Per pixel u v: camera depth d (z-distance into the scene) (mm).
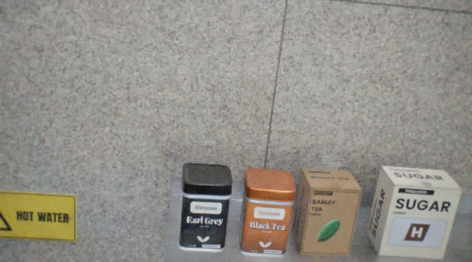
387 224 852
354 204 827
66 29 875
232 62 914
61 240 1010
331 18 898
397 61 933
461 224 1003
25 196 973
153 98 927
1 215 983
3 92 906
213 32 893
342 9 894
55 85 907
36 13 863
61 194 976
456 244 932
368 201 1025
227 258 821
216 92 931
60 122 931
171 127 949
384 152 995
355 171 1005
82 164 963
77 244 1021
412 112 970
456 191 837
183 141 960
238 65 917
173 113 940
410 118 974
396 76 943
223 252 836
